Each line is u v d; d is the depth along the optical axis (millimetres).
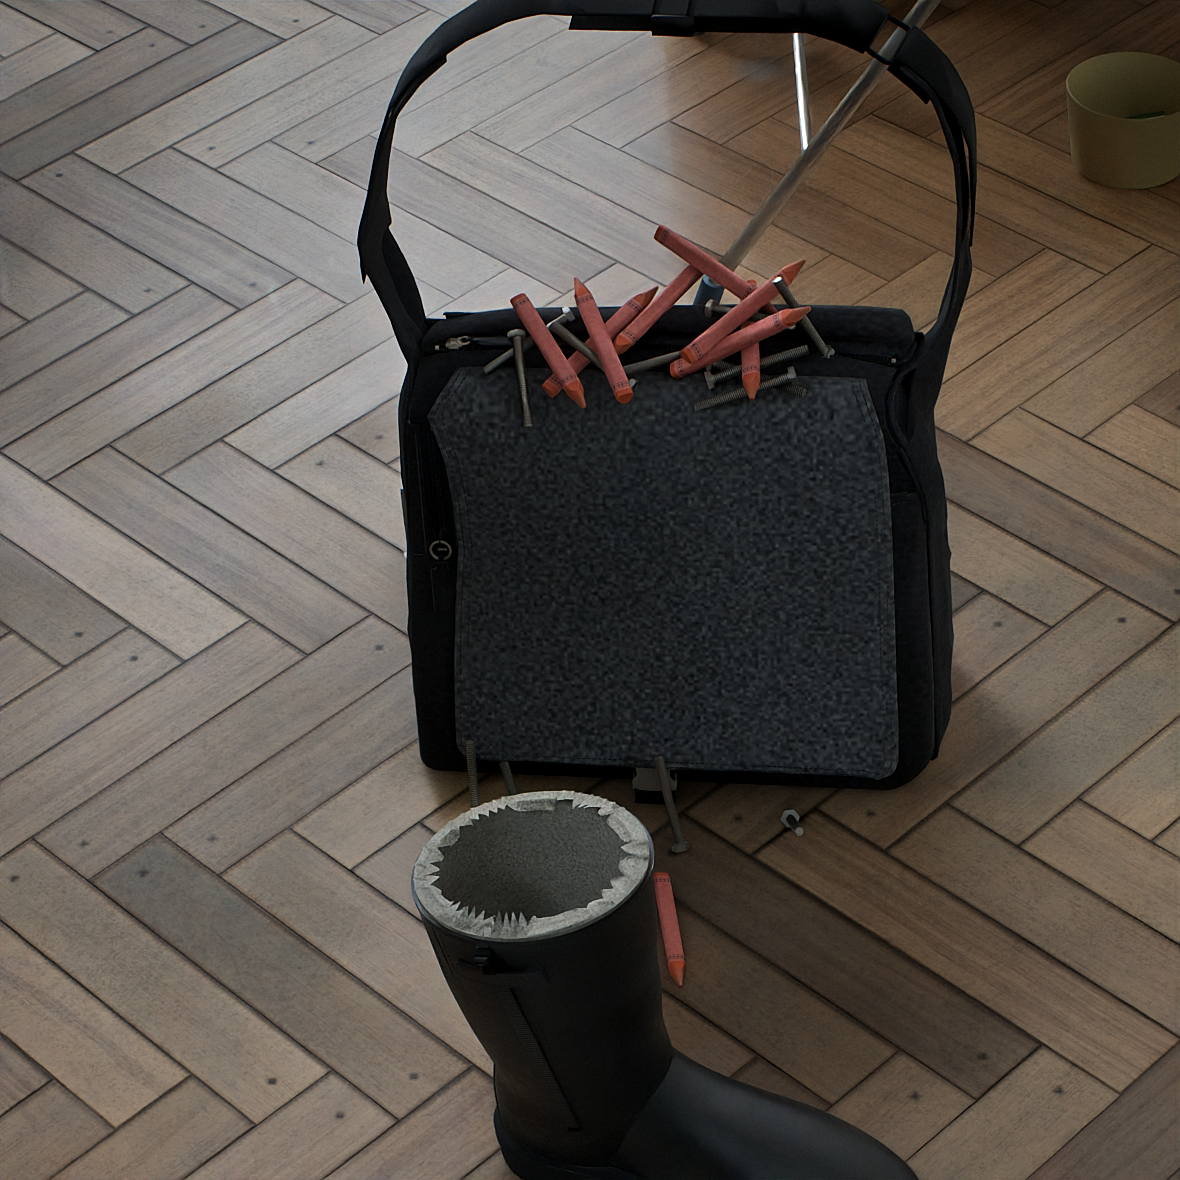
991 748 2164
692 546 2006
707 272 1962
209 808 2153
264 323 2557
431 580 2056
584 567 2026
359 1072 1979
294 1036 2002
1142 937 2033
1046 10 2866
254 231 2655
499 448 1980
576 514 2001
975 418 2427
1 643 2286
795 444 1957
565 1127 1837
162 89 2830
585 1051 1776
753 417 1956
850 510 1976
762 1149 1826
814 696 2064
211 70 2850
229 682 2244
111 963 2054
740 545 2003
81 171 2737
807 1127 1839
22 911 2091
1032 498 2355
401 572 2323
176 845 2129
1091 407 2432
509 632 2065
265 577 2326
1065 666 2220
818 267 2580
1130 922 2043
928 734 2103
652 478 1980
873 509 1973
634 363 1947
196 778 2175
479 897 1813
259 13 2921
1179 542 2313
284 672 2249
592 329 1947
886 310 1953
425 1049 1990
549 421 1970
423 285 2585
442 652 2093
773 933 2049
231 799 2159
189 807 2155
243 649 2269
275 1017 2014
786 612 2032
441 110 2780
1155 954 2022
